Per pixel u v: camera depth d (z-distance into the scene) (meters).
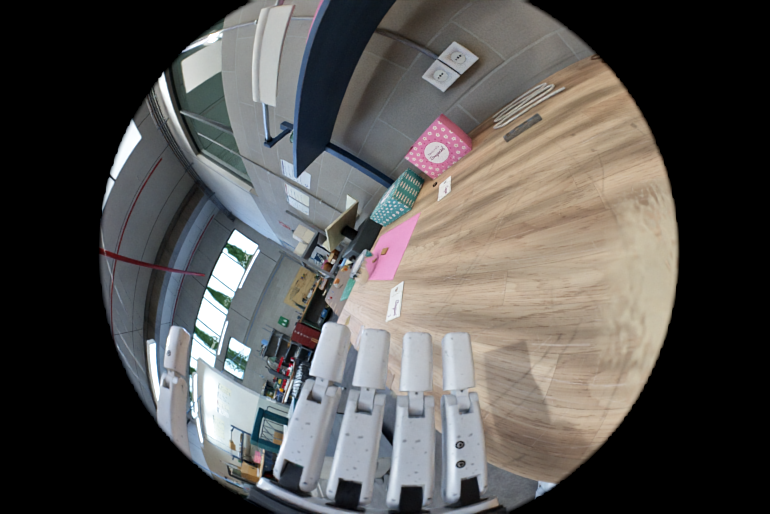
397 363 0.216
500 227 0.185
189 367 2.230
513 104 0.251
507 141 0.232
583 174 0.083
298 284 5.503
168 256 1.835
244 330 4.201
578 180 0.090
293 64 0.308
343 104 0.508
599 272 0.057
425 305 0.242
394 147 0.658
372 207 1.168
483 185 0.257
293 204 1.628
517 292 0.127
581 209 0.085
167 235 1.833
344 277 1.321
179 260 2.720
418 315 0.243
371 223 0.970
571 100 0.075
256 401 1.543
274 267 5.223
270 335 4.273
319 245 2.660
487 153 0.287
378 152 0.714
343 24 0.104
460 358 0.061
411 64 0.296
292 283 5.411
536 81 0.163
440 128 0.344
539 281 0.111
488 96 0.306
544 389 0.055
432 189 0.473
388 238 0.603
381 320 0.332
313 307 5.595
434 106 0.423
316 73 0.228
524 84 0.199
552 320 0.083
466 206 0.277
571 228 0.094
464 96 0.345
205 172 1.790
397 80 0.367
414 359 0.062
